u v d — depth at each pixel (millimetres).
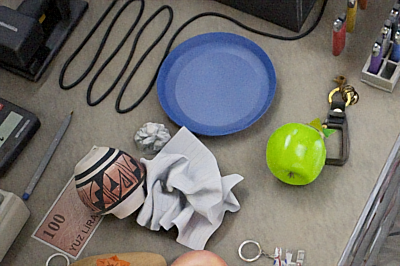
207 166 1312
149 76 1394
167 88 1376
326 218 1307
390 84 1372
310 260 1281
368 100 1385
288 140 1265
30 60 1367
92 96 1379
